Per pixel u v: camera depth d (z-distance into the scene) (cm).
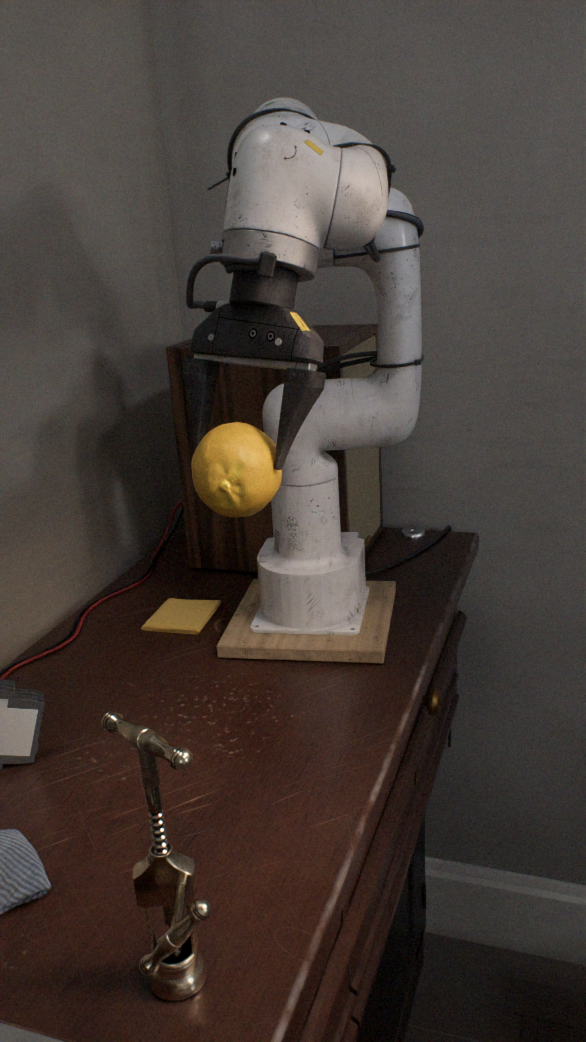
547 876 158.0
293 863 68.0
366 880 84.4
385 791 78.9
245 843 70.5
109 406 124.2
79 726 88.4
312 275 67.7
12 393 103.6
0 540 103.1
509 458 134.0
